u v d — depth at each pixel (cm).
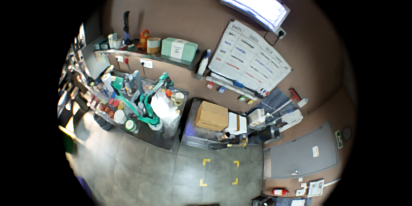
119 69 72.0
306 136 95.6
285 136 152.8
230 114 95.4
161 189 85.4
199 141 116.4
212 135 92.3
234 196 112.4
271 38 40.7
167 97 92.9
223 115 87.5
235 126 89.2
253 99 99.9
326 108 57.1
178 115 87.1
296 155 101.9
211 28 45.5
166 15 34.6
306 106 88.4
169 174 108.4
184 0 25.7
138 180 76.1
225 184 127.0
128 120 55.6
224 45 54.6
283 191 70.6
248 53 56.1
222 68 72.3
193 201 89.4
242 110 124.0
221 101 113.3
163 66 76.5
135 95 75.8
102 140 70.9
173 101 93.3
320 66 31.5
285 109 104.9
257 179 148.6
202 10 33.7
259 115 101.2
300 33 23.6
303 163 74.8
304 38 24.5
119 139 96.7
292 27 24.1
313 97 68.4
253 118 110.0
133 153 99.6
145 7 22.6
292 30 26.2
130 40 41.9
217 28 45.0
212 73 75.8
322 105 68.5
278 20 22.5
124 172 69.8
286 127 146.4
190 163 133.7
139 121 66.5
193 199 92.3
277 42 41.3
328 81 33.9
